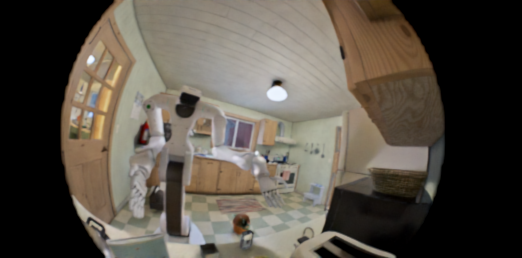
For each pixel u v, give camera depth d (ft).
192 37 3.389
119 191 3.211
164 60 4.713
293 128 13.857
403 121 0.485
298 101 7.992
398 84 0.251
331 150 9.027
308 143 11.462
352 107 6.717
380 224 0.509
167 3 1.698
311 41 3.016
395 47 0.180
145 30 2.506
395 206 0.452
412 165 0.939
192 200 6.677
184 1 1.814
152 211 4.169
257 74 5.652
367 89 0.388
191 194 7.454
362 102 0.550
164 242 0.542
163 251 0.504
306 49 3.428
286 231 1.486
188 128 2.192
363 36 0.311
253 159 2.138
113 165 2.961
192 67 5.467
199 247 0.936
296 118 12.234
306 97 7.130
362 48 0.332
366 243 0.528
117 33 1.320
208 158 7.894
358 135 2.187
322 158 9.677
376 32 0.241
